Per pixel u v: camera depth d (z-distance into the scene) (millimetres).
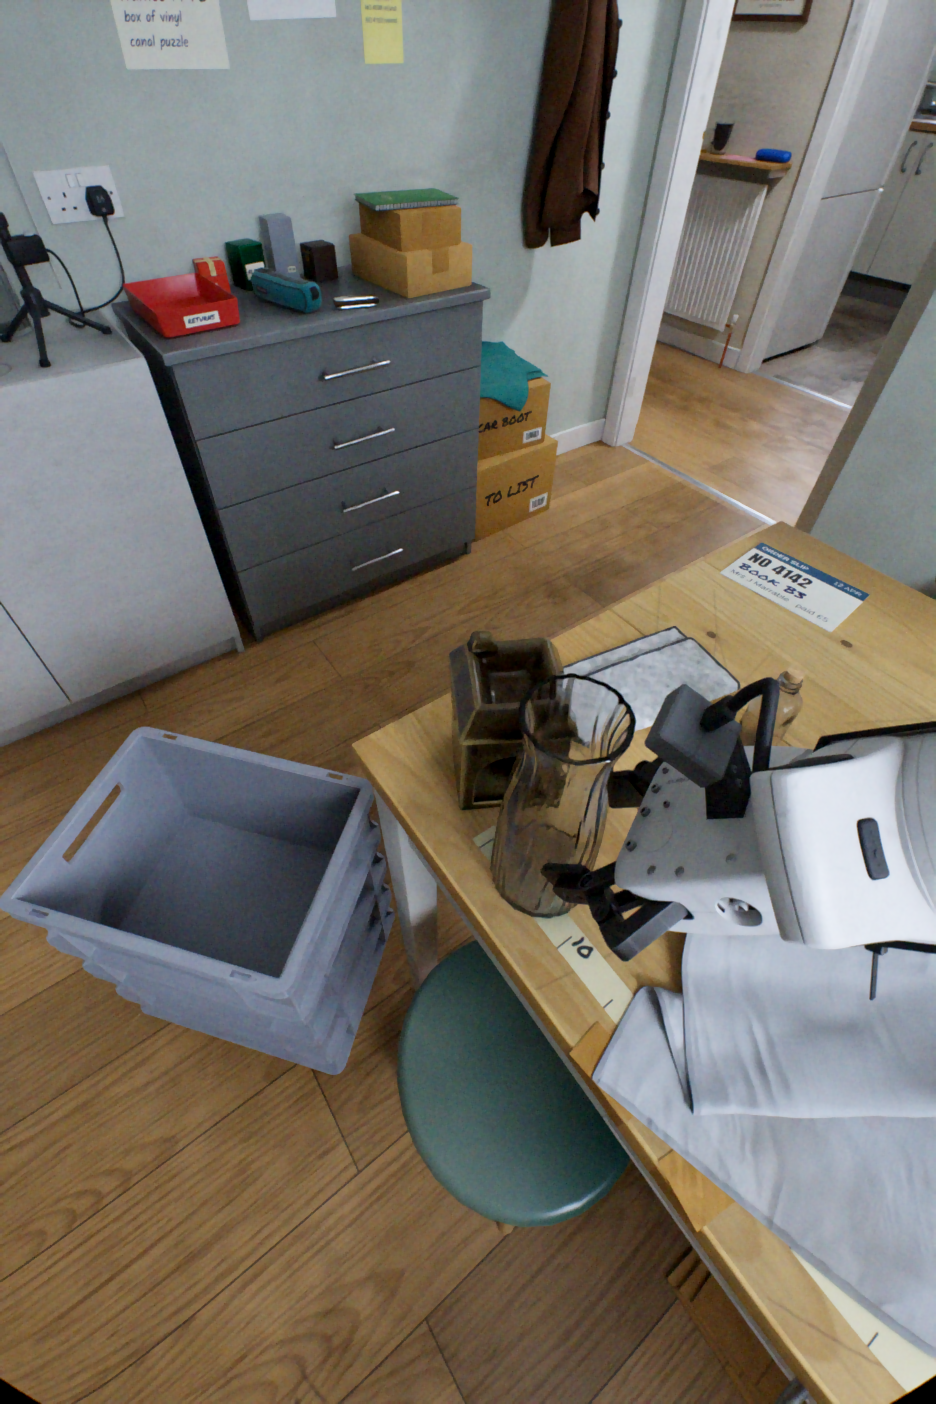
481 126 1614
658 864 319
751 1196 359
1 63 1074
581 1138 617
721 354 3264
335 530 1653
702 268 3096
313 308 1320
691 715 287
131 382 1147
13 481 1132
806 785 220
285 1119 988
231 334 1230
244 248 1380
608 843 516
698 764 277
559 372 2301
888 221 3806
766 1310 328
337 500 1597
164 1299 847
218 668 1684
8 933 1186
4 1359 793
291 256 1452
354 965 1019
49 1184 930
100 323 1269
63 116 1164
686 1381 800
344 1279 863
